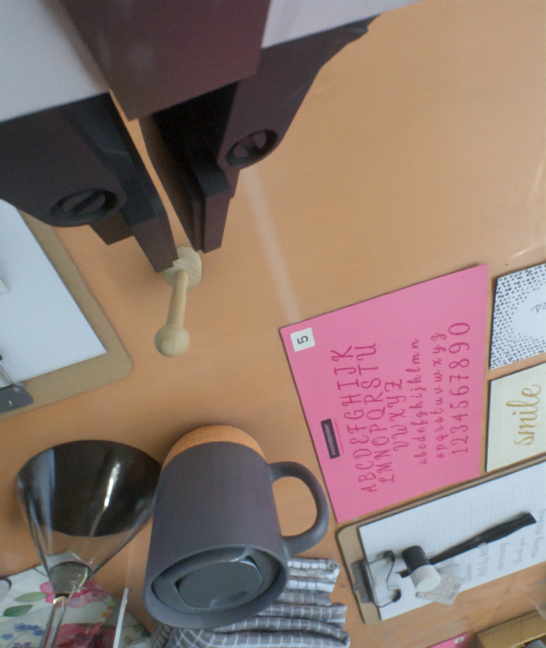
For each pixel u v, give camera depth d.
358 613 0.475
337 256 0.234
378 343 0.272
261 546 0.191
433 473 0.361
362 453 0.327
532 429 0.357
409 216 0.231
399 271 0.248
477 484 0.381
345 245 0.232
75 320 0.215
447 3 0.182
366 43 0.183
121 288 0.217
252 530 0.197
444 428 0.332
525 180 0.235
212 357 0.252
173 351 0.122
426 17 0.183
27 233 0.189
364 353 0.274
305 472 0.250
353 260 0.238
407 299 0.259
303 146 0.200
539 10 0.191
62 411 0.249
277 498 0.335
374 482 0.350
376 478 0.348
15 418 0.244
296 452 0.312
